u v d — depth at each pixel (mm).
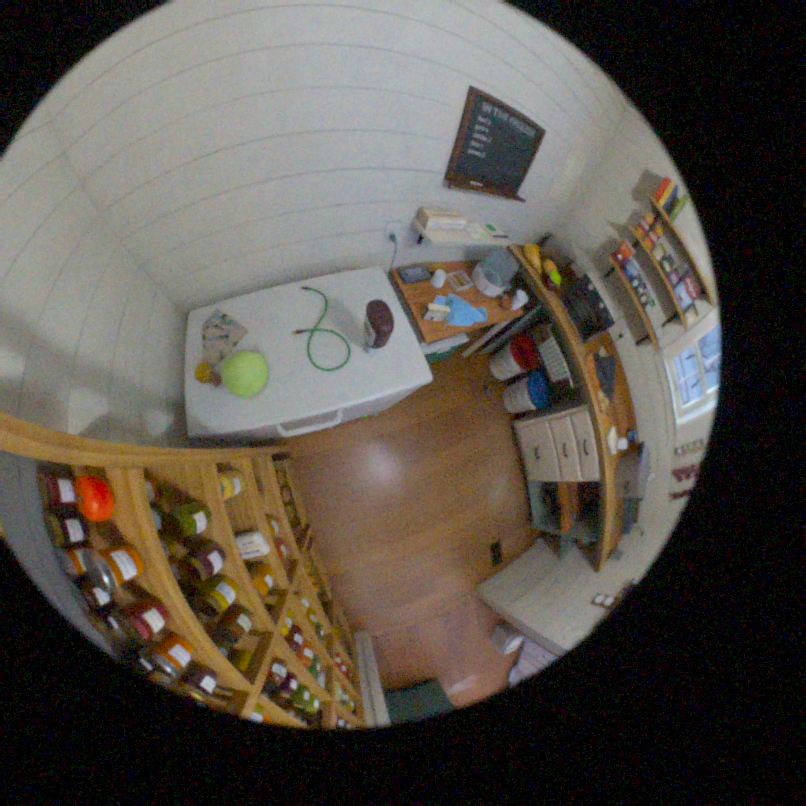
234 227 655
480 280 1003
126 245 501
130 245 511
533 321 1265
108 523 146
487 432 1412
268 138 409
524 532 961
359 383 728
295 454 1385
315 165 531
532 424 1120
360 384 727
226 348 778
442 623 625
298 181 570
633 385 480
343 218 755
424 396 1557
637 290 363
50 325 202
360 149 502
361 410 985
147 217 464
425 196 709
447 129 428
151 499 338
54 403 188
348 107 362
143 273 630
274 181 547
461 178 611
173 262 674
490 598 570
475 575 856
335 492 1274
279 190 582
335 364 757
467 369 1643
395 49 173
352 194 662
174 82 140
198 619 143
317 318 834
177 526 266
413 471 1325
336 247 887
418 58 192
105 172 243
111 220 387
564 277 988
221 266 792
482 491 1210
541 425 1027
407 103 350
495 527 1049
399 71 246
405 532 1125
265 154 453
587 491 595
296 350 778
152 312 684
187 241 624
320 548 1084
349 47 174
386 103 354
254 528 563
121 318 498
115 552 98
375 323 555
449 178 611
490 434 1403
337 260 962
